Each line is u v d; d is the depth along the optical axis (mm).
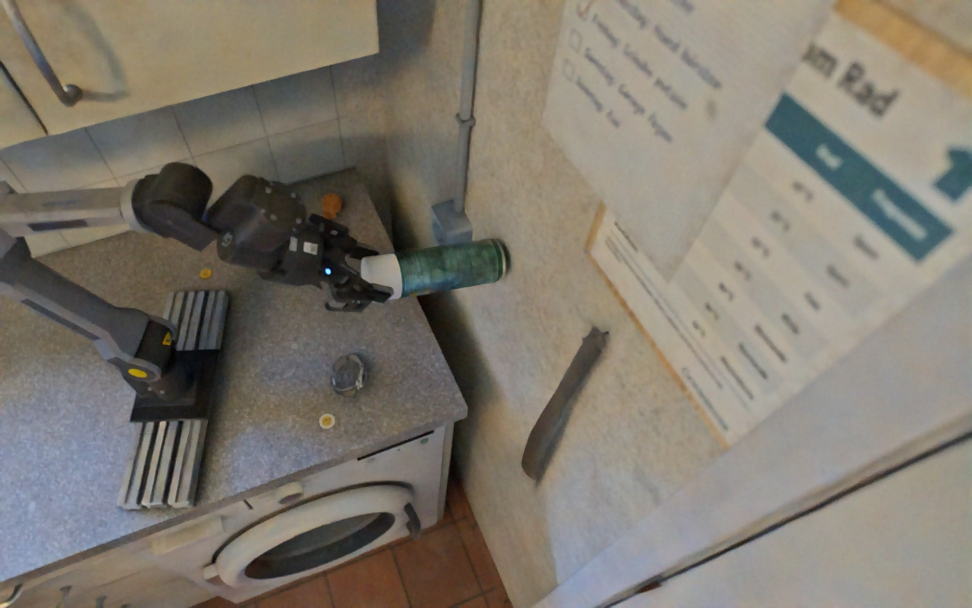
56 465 947
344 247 737
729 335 420
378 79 1162
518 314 836
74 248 1211
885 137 276
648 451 599
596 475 745
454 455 1678
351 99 1177
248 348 1057
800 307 353
